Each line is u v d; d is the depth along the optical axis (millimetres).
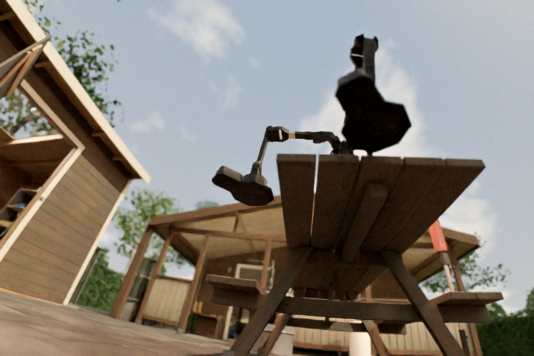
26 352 494
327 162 788
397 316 1124
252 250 6616
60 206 2860
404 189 848
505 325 6404
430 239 4302
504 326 6421
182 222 5047
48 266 2661
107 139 3542
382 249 1324
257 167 1135
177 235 5254
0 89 1826
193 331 5389
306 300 1241
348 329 2070
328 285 2019
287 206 1052
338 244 1329
